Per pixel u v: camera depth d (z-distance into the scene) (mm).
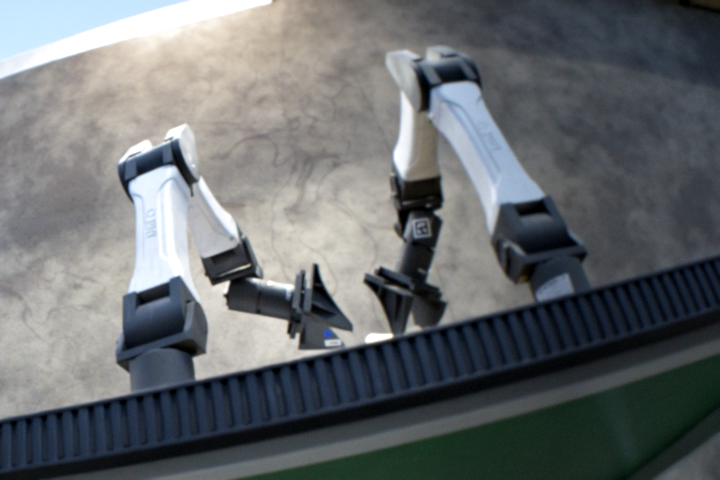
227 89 2047
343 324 953
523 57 1648
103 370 1792
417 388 390
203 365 1685
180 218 761
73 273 1965
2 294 2034
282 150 1865
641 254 1267
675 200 1255
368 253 1624
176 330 635
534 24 1675
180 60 2187
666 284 324
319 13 2047
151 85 2183
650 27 1460
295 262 1701
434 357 396
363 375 412
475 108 604
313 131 1850
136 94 2190
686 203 1234
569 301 360
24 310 1977
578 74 1537
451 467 661
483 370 374
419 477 684
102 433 474
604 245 1329
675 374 463
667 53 1399
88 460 471
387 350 410
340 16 2006
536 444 619
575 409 524
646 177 1323
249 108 1979
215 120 2009
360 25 1956
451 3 1847
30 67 2477
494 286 1439
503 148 569
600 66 1509
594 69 1516
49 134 2262
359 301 1583
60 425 494
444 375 386
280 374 438
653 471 815
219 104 2032
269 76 2005
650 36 1450
